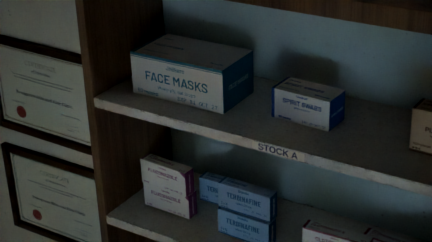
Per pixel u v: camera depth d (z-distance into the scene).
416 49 1.295
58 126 1.860
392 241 1.369
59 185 1.943
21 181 2.018
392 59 1.324
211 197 1.551
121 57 1.468
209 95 1.348
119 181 1.545
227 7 1.461
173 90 1.386
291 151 1.234
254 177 1.584
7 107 1.934
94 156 1.484
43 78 1.824
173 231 1.476
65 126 1.847
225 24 1.478
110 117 1.479
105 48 1.424
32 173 1.981
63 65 1.772
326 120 1.273
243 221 1.424
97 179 1.504
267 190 1.399
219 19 1.481
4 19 1.828
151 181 1.521
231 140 1.291
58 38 1.757
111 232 1.559
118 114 1.497
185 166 1.483
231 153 1.592
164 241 1.471
